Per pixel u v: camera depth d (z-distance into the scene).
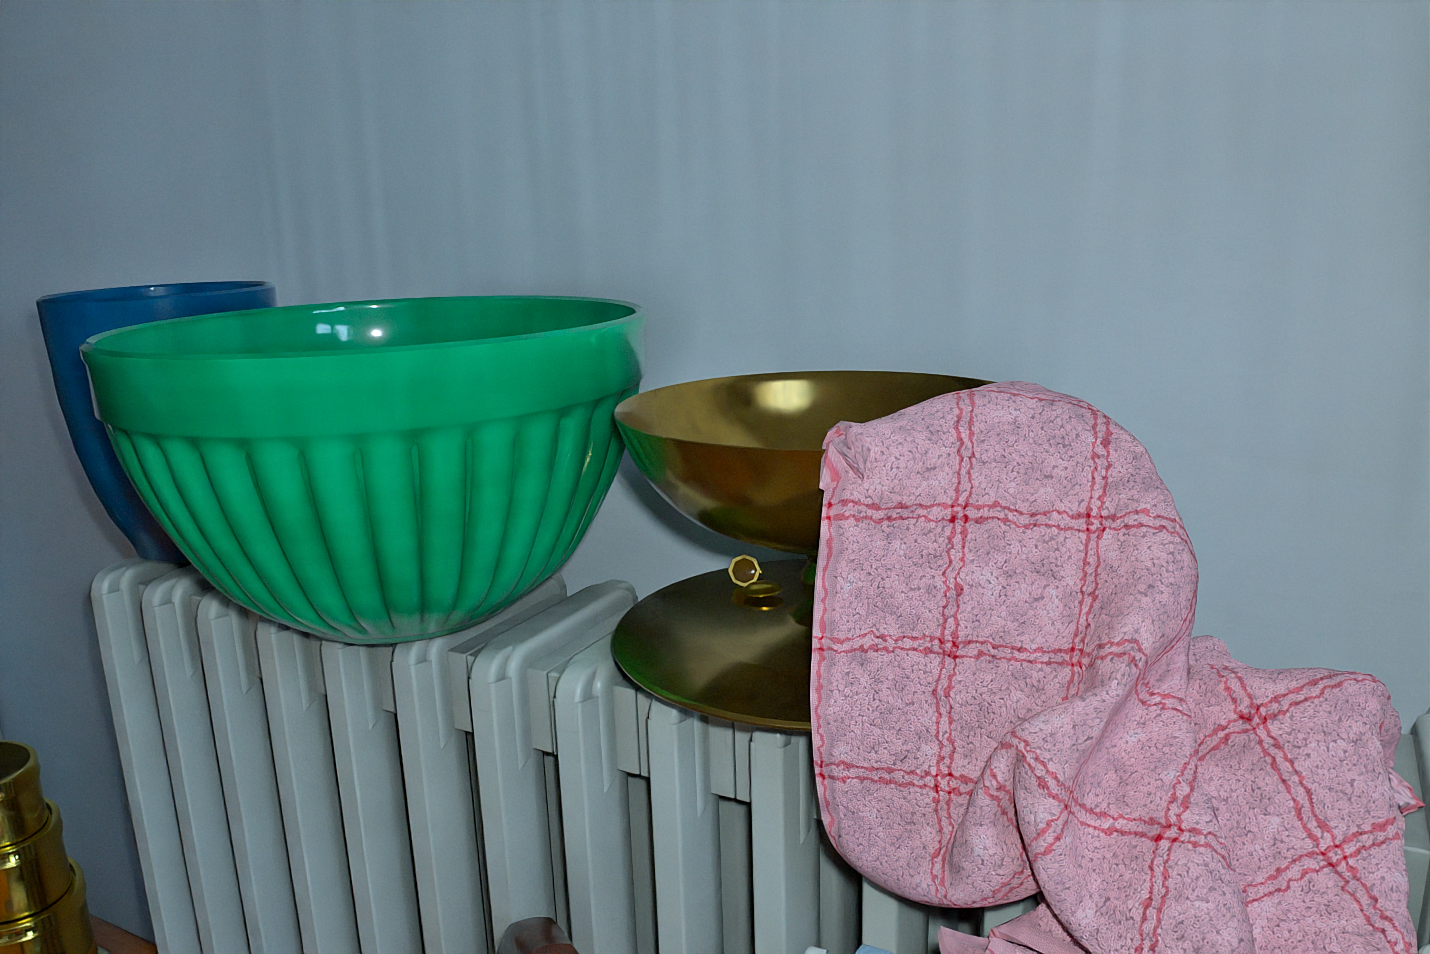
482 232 0.766
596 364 0.545
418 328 0.754
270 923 0.736
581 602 0.651
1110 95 0.558
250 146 0.853
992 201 0.598
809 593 0.553
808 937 0.536
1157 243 0.564
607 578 0.783
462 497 0.519
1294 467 0.557
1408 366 0.523
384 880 0.670
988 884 0.409
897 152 0.617
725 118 0.661
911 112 0.608
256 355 0.470
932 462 0.430
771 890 0.519
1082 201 0.576
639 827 0.622
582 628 0.634
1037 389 0.473
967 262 0.612
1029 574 0.431
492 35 0.725
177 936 0.799
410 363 0.479
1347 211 0.520
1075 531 0.429
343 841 0.708
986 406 0.439
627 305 0.660
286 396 0.474
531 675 0.589
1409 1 0.489
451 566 0.539
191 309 0.683
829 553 0.436
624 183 0.704
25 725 1.231
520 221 0.748
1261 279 0.545
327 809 0.695
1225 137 0.538
